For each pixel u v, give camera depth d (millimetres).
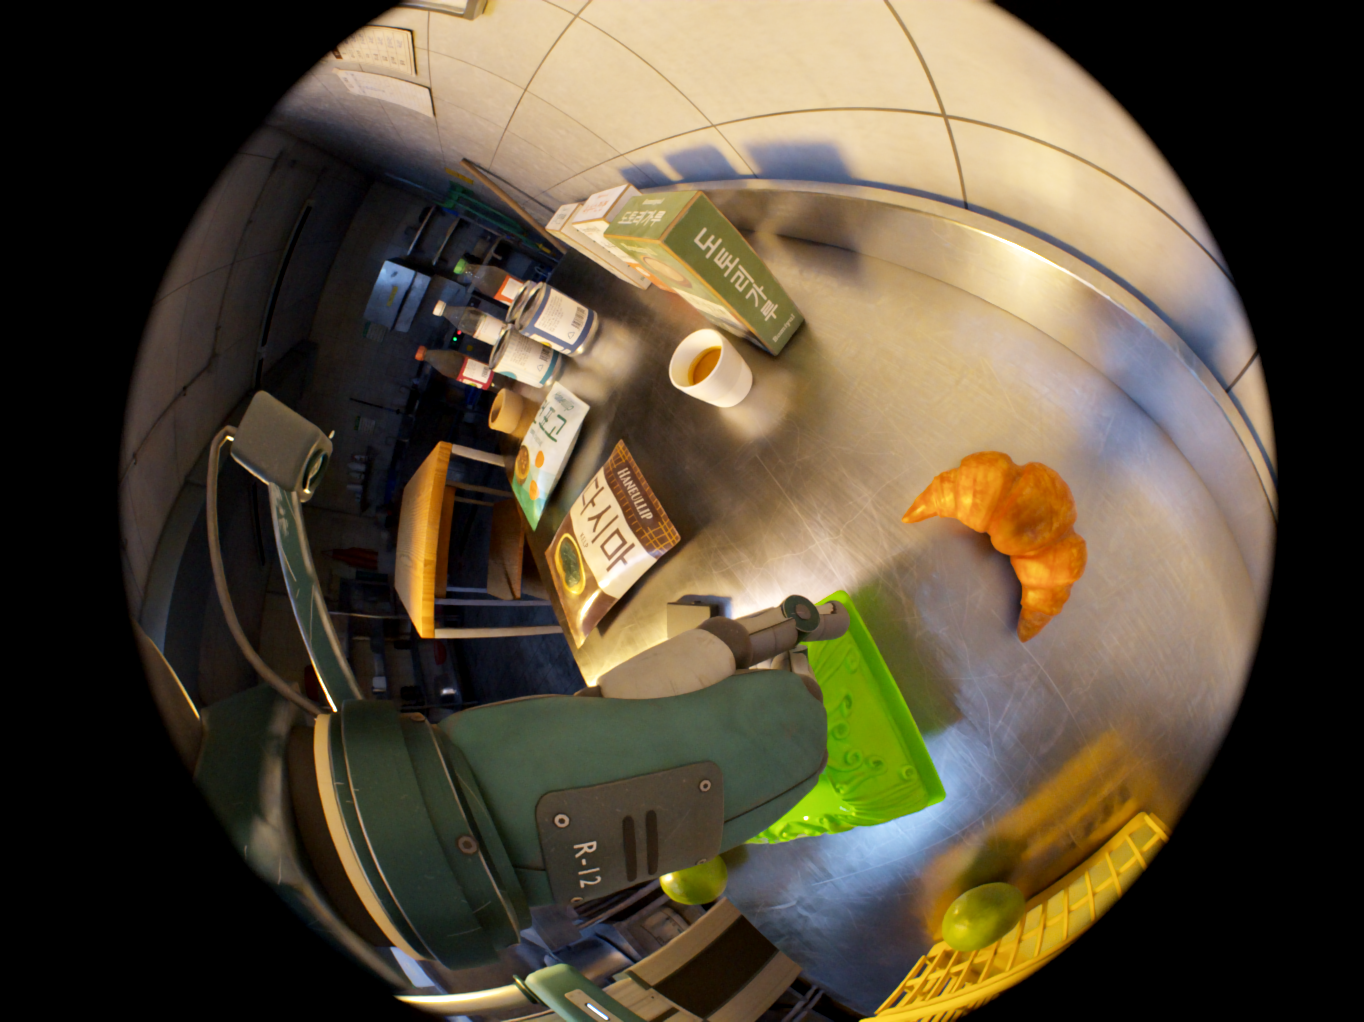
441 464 736
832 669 167
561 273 777
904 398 239
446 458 747
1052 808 92
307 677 1567
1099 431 135
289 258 860
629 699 73
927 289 230
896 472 237
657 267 262
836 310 285
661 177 401
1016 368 181
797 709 80
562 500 522
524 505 563
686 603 325
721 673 88
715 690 80
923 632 205
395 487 3525
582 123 297
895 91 90
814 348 295
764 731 72
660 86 182
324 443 52
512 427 715
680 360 325
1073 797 83
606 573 360
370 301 2041
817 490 275
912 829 161
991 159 93
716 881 204
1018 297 159
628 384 464
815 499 275
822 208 240
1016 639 161
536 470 504
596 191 579
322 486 3087
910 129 117
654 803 52
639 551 344
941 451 217
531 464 521
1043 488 133
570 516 421
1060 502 125
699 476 356
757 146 235
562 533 429
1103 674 107
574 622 401
